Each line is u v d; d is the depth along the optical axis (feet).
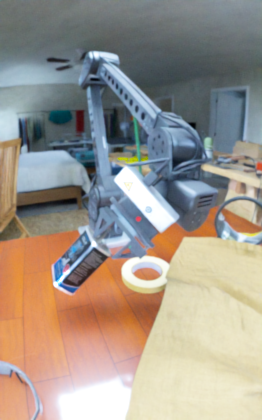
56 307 1.417
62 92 16.946
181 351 1.020
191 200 0.911
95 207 2.071
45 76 13.626
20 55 8.601
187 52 9.057
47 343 1.123
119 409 0.768
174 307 1.266
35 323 1.261
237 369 0.872
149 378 0.869
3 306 1.367
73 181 8.736
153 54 9.826
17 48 7.628
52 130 17.932
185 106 16.371
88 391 0.856
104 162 2.014
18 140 5.163
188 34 6.886
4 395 0.760
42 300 1.471
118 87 1.379
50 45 7.966
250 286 1.553
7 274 1.722
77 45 8.354
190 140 1.010
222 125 14.480
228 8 4.396
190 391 0.795
